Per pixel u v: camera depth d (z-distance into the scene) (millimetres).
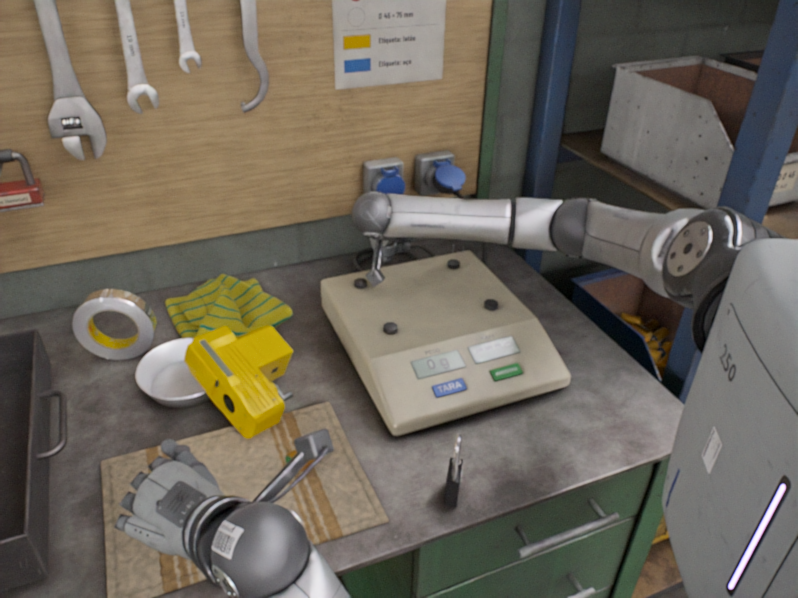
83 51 967
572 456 905
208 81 1059
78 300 1196
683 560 589
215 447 902
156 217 1145
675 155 1124
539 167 1382
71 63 969
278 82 1103
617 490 995
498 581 1001
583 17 1294
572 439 932
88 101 976
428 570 905
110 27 964
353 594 1430
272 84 1101
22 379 993
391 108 1209
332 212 1277
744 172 904
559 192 1512
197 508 547
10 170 1013
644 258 739
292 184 1213
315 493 840
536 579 1047
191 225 1178
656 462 997
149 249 1198
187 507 569
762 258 514
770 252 521
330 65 1123
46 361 993
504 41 1218
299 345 1103
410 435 934
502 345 1008
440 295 1103
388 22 1121
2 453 868
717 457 529
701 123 1059
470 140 1313
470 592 985
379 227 1039
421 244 1324
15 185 991
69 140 982
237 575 464
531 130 1374
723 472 517
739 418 495
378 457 898
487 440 928
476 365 980
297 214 1250
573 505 966
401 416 910
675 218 718
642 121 1177
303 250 1327
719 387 534
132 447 905
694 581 565
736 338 510
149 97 998
